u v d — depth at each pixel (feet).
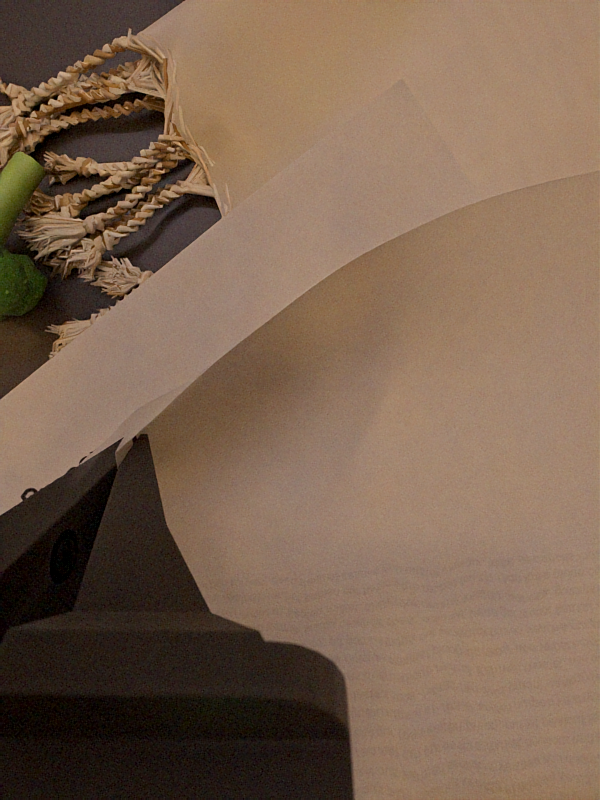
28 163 0.509
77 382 0.548
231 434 0.503
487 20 0.487
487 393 0.481
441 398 0.485
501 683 0.446
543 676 0.446
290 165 0.479
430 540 0.489
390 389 0.482
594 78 0.488
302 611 0.478
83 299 0.569
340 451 0.501
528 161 0.491
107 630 0.167
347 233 0.484
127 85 0.507
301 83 0.509
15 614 0.270
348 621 0.474
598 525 0.471
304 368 0.462
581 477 0.477
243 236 0.496
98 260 0.533
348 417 0.493
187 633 0.167
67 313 0.571
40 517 0.302
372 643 0.465
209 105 0.495
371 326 0.438
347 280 0.386
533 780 0.420
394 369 0.472
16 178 0.506
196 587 0.250
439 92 0.491
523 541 0.478
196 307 0.515
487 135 0.486
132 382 0.537
